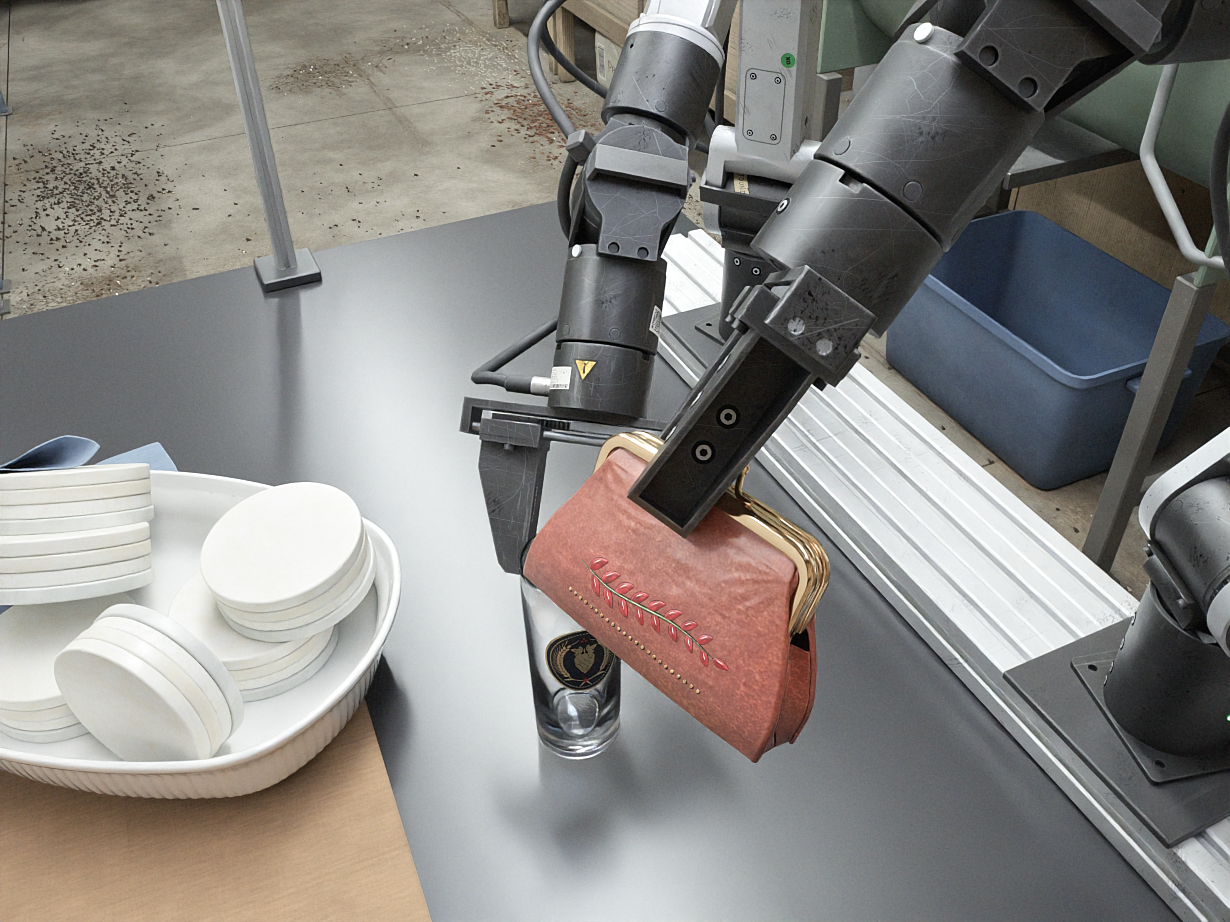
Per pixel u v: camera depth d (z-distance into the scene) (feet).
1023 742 2.134
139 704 1.902
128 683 1.873
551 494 2.787
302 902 1.896
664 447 1.180
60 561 2.098
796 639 1.238
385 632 2.092
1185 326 4.907
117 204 10.083
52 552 2.093
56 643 2.173
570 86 12.363
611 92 1.980
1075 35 1.084
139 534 2.235
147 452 2.947
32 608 2.257
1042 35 1.083
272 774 1.991
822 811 2.041
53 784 2.024
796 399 1.103
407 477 2.851
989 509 2.514
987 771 2.104
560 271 3.722
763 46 2.518
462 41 13.741
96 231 9.643
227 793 1.984
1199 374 6.457
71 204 10.088
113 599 2.273
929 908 1.883
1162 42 1.185
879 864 1.952
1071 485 6.652
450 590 2.519
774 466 2.800
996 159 1.153
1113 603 2.278
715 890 1.918
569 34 12.136
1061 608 2.263
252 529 2.222
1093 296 7.257
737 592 1.193
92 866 1.955
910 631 2.396
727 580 1.202
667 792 2.080
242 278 3.722
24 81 12.894
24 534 2.202
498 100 12.031
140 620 1.927
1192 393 6.568
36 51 13.805
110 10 15.206
